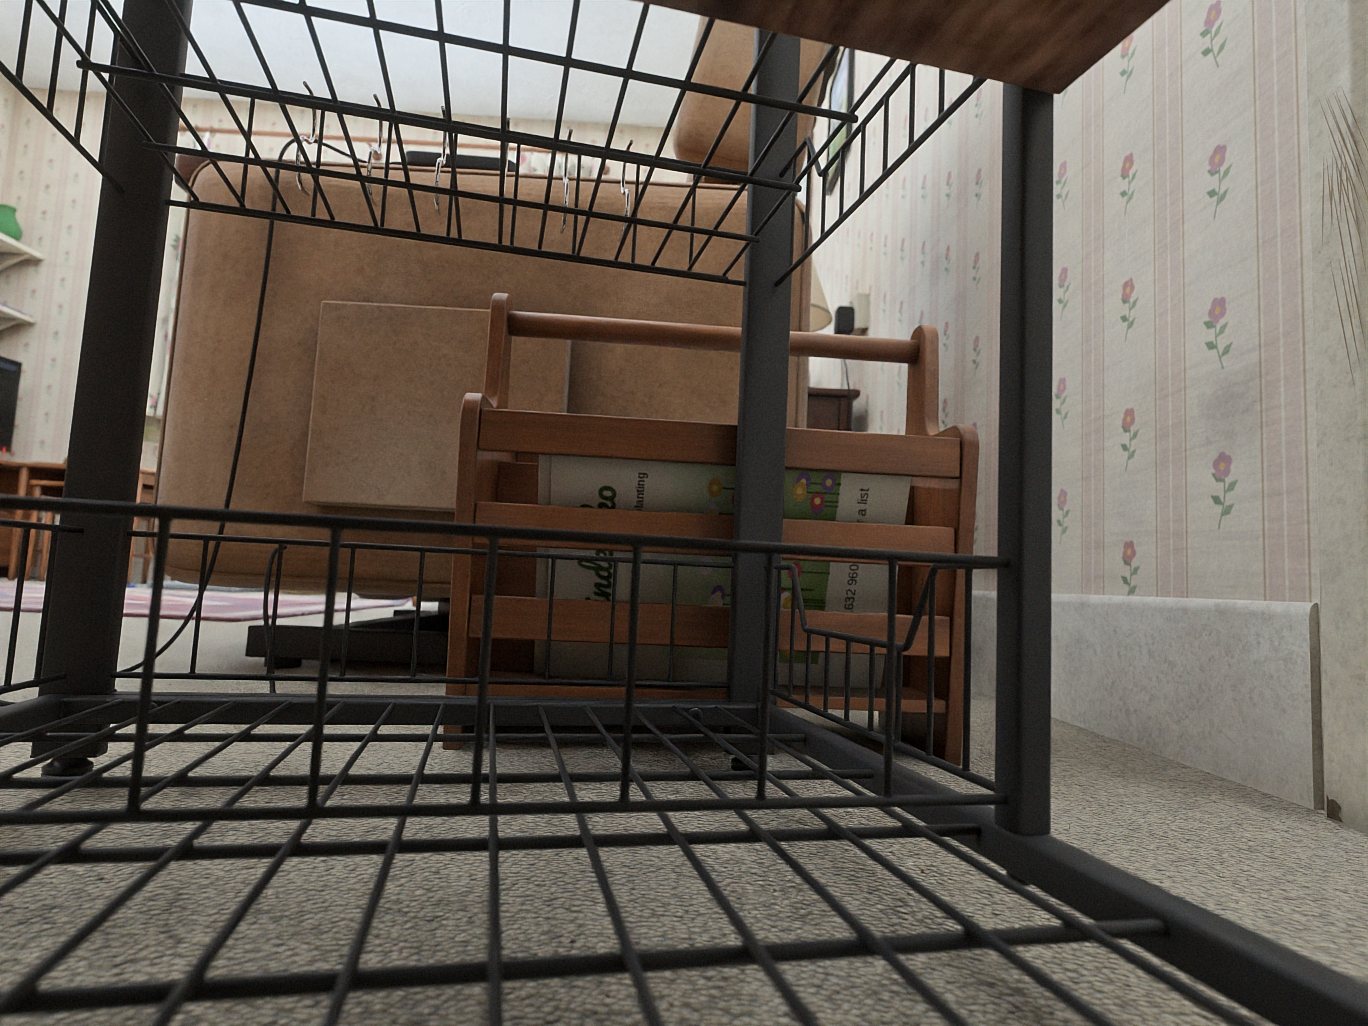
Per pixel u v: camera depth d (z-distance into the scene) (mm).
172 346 945
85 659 474
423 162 997
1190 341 707
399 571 919
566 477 619
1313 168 555
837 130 399
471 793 246
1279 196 610
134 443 491
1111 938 200
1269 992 190
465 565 594
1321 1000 178
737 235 519
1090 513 860
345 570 920
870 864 391
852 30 281
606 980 266
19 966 257
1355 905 368
